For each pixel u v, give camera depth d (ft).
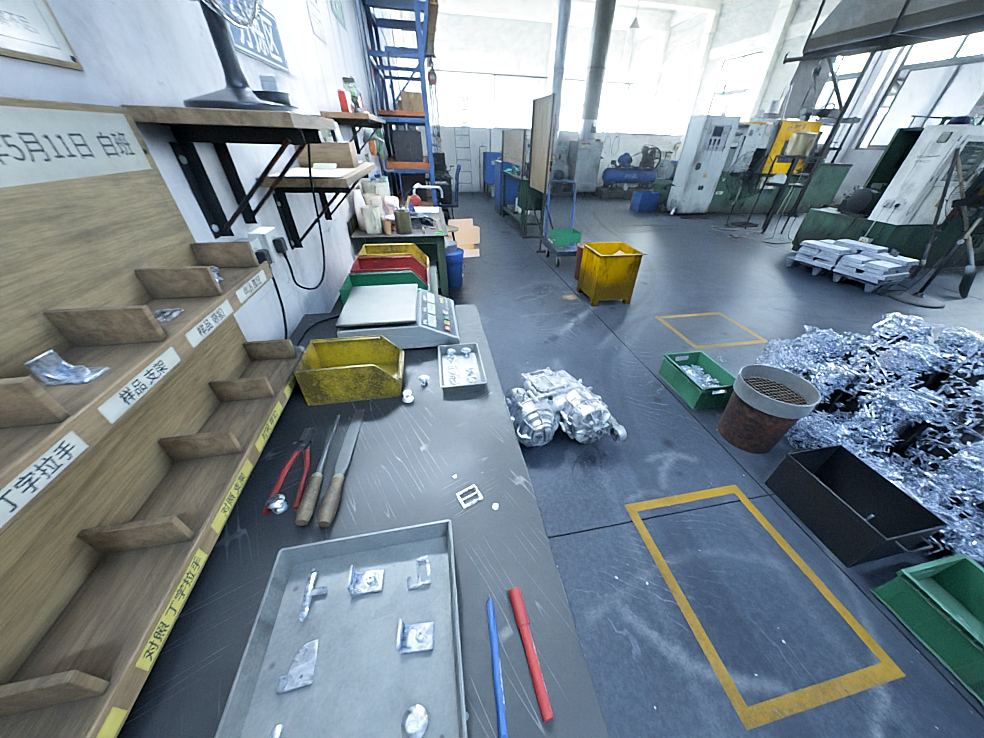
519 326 9.429
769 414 5.251
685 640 3.578
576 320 9.842
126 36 1.927
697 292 11.969
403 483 2.045
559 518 4.689
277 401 2.289
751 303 11.273
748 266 14.715
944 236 14.170
